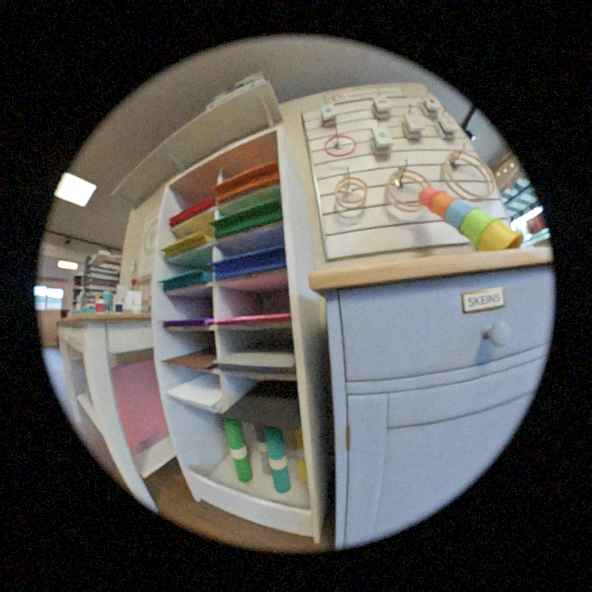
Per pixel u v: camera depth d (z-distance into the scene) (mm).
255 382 549
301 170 711
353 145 629
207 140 838
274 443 426
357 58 556
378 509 156
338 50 515
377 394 185
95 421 460
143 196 1160
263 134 376
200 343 609
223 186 415
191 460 415
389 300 190
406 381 175
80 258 2232
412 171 481
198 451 458
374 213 585
